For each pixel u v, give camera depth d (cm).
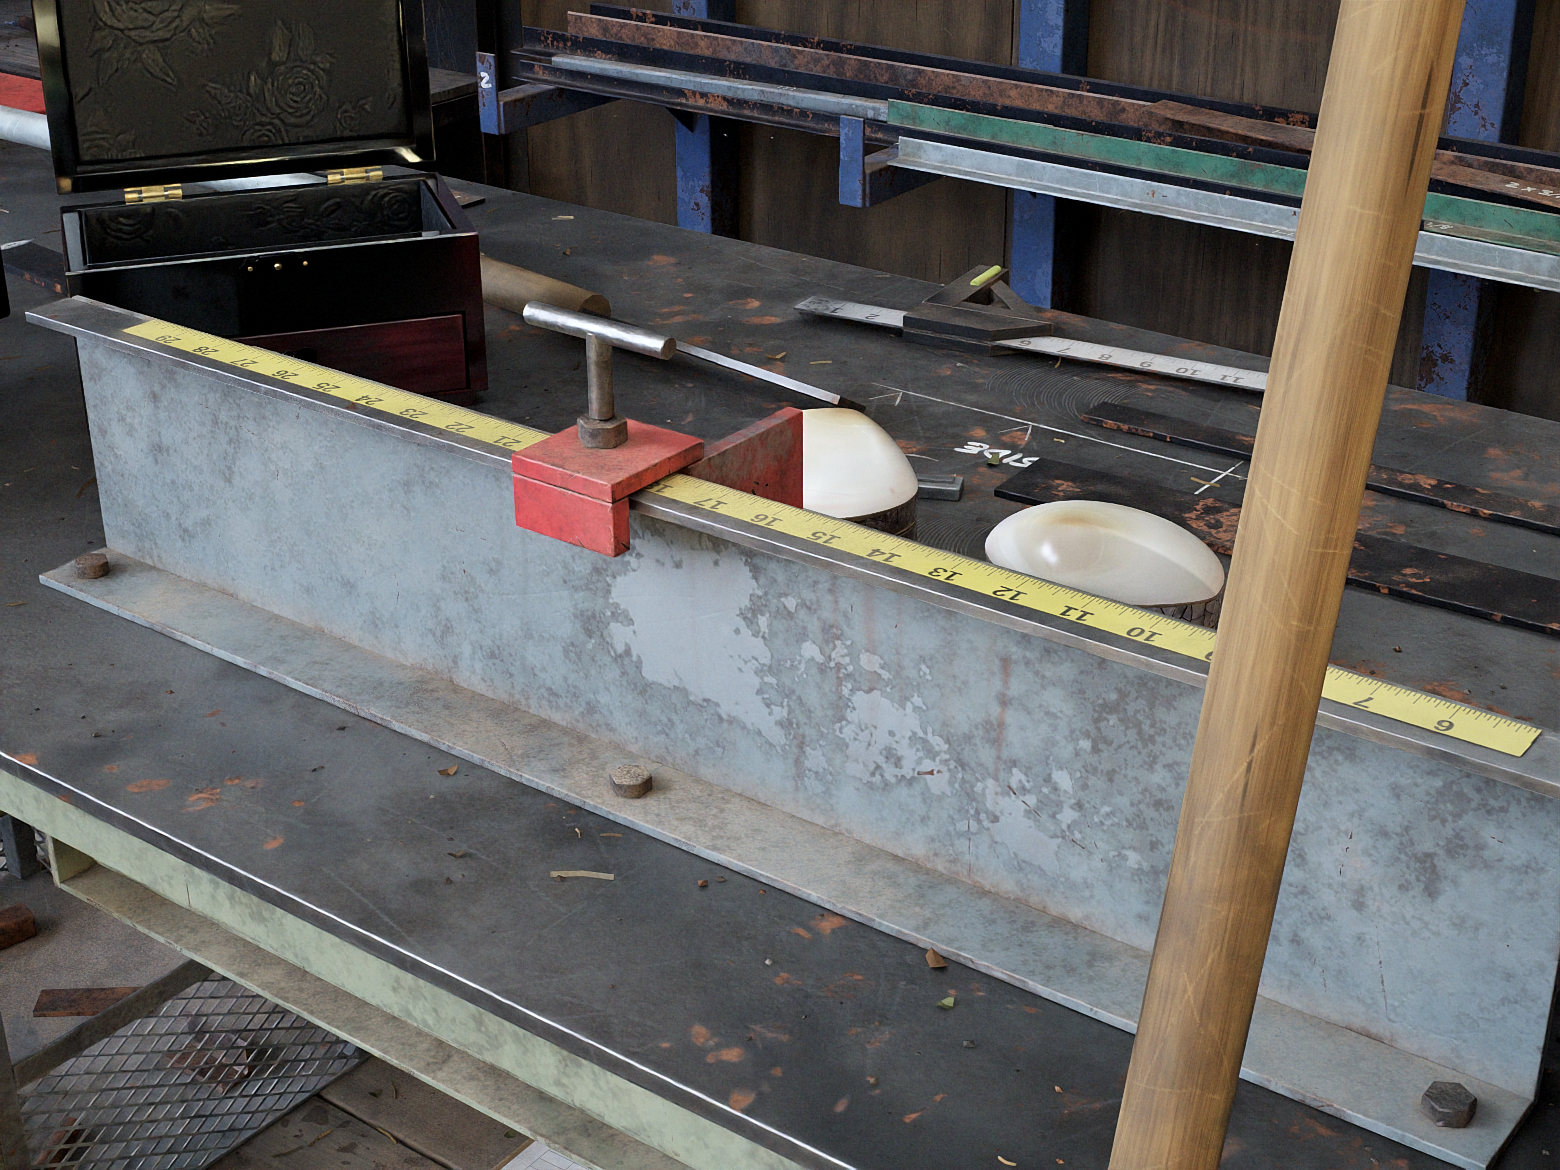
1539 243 270.4
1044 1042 75.3
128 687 98.2
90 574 106.8
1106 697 76.3
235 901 91.0
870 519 103.4
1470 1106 70.2
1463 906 70.6
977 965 78.8
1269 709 57.0
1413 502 115.3
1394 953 72.9
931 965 79.2
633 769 89.3
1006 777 80.3
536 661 93.6
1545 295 308.2
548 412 127.3
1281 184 289.6
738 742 88.0
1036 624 73.8
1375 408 55.7
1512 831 68.7
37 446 123.4
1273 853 58.2
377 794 90.0
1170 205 284.1
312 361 124.2
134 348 98.8
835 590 82.1
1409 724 67.6
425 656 98.0
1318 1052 73.8
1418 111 53.6
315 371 95.4
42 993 187.5
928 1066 74.2
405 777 91.2
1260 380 128.6
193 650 101.3
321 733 94.4
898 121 322.2
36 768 92.0
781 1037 75.6
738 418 126.3
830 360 134.6
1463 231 274.8
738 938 80.9
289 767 91.9
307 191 132.2
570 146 408.3
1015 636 77.8
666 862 85.4
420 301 124.8
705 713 88.5
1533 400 314.6
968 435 123.8
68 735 94.4
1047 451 121.7
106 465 107.8
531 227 159.6
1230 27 322.5
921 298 144.9
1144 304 347.4
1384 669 98.9
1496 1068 72.0
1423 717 67.9
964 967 79.2
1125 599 94.6
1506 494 116.1
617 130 400.1
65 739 94.1
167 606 104.2
